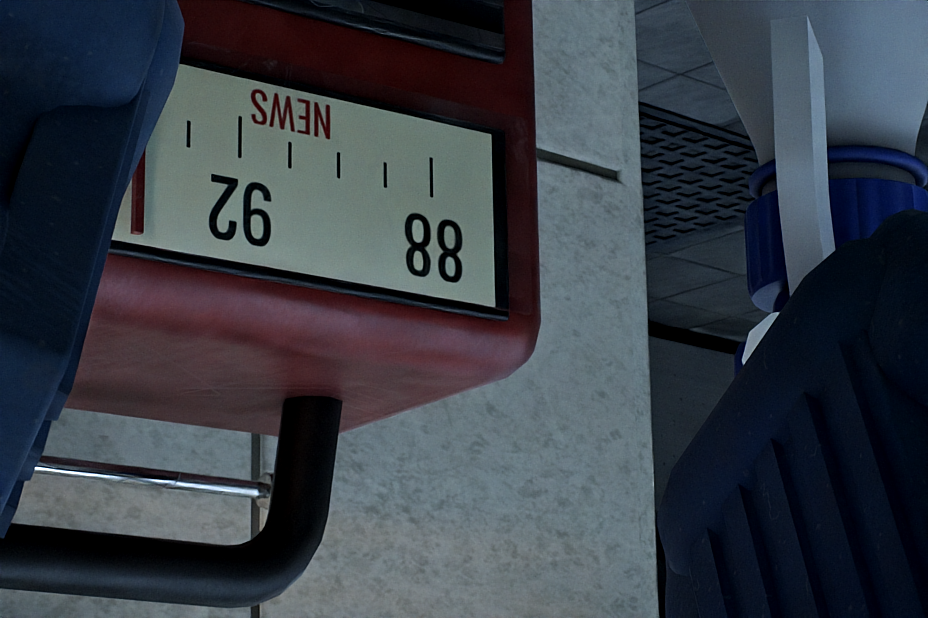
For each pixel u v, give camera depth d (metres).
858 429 0.152
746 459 0.164
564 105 0.801
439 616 0.713
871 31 0.390
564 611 0.749
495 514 0.738
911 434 0.149
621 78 0.824
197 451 0.664
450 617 0.716
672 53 3.032
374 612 0.696
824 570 0.152
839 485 0.153
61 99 0.135
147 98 0.143
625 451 0.784
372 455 0.708
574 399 0.773
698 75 3.110
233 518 0.668
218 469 0.668
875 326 0.155
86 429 0.640
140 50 0.135
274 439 0.684
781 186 0.357
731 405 0.166
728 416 0.166
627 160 0.816
